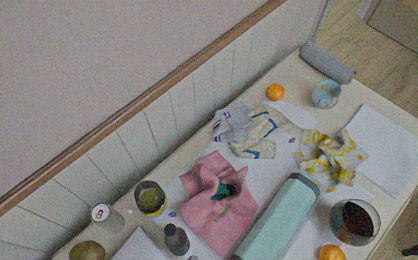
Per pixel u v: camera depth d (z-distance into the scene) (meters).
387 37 2.174
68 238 0.970
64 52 0.525
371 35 2.188
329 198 0.904
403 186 0.900
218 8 0.773
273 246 0.774
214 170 0.921
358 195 0.907
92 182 0.859
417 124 1.032
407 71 2.010
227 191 0.875
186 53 0.797
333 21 2.271
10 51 0.455
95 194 0.915
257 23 0.974
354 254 0.827
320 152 0.970
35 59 0.494
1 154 0.566
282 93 1.051
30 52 0.480
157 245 0.813
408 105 1.872
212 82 1.009
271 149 0.972
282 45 1.265
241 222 0.866
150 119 0.870
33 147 0.614
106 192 0.959
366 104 1.076
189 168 0.963
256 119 0.997
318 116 1.056
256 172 0.951
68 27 0.500
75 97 0.610
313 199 0.855
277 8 1.010
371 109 1.042
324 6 1.342
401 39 2.098
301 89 1.116
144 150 0.965
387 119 1.022
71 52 0.535
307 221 0.872
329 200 0.901
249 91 1.121
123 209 0.904
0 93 0.487
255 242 0.780
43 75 0.524
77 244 0.806
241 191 0.831
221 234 0.846
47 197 0.749
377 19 2.144
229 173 0.949
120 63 0.642
